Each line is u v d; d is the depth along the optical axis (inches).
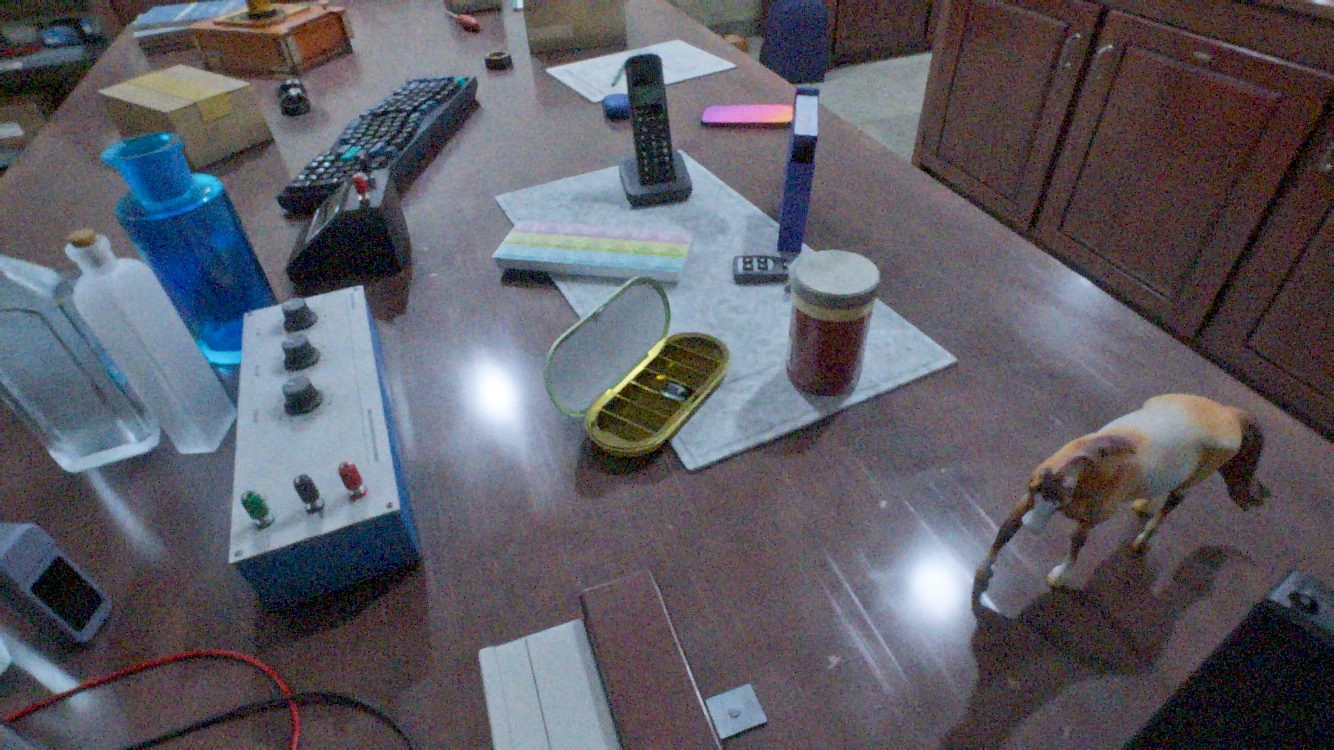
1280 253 65.22
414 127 41.70
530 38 56.03
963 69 96.70
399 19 66.64
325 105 50.00
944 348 26.84
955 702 16.95
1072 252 87.33
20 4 126.90
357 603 19.74
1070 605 18.69
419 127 42.39
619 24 56.54
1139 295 80.09
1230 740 12.73
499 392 26.13
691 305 29.42
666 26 60.79
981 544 20.24
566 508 21.91
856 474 22.40
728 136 42.68
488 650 13.69
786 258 31.02
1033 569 19.55
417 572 20.41
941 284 30.01
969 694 17.07
